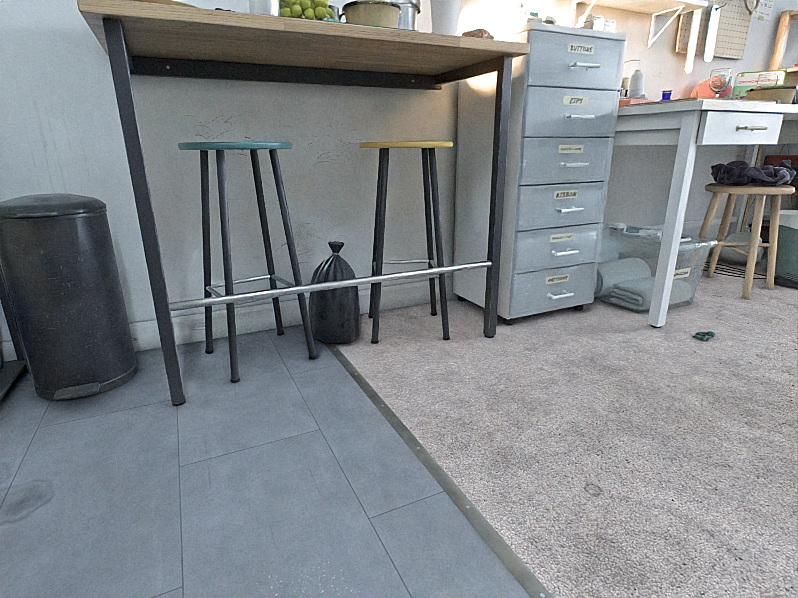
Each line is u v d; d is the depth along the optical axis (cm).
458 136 175.8
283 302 165.9
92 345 119.2
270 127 148.8
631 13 198.6
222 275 155.0
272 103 147.1
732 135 147.2
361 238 173.1
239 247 154.9
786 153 277.1
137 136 97.2
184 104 136.7
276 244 159.9
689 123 142.1
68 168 129.0
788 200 292.2
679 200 148.3
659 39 209.5
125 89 94.1
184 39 107.7
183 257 148.2
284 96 148.0
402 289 185.3
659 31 208.2
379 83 156.1
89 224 114.4
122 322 127.0
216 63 134.0
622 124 163.8
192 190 144.0
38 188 127.3
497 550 73.4
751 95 165.2
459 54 128.5
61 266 111.1
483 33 128.3
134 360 133.4
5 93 119.0
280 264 162.4
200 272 151.7
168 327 110.4
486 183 164.1
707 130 141.3
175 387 115.0
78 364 118.3
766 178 183.5
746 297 191.9
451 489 86.5
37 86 121.4
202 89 137.7
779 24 238.5
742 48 231.5
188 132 139.2
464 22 167.3
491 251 147.2
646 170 229.1
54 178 128.2
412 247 183.6
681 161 146.0
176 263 147.8
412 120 169.0
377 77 155.2
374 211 172.4
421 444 100.1
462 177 177.2
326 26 104.5
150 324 148.4
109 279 121.5
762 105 148.2
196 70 132.4
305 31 102.9
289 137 152.1
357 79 152.6
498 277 150.2
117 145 132.5
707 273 225.1
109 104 129.1
